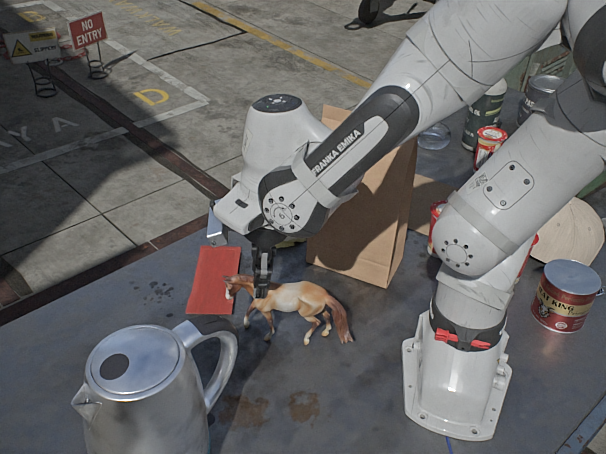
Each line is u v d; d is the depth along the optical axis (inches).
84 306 46.04
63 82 148.66
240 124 137.38
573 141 28.55
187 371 30.94
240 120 138.81
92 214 109.65
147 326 32.22
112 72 154.66
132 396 28.91
